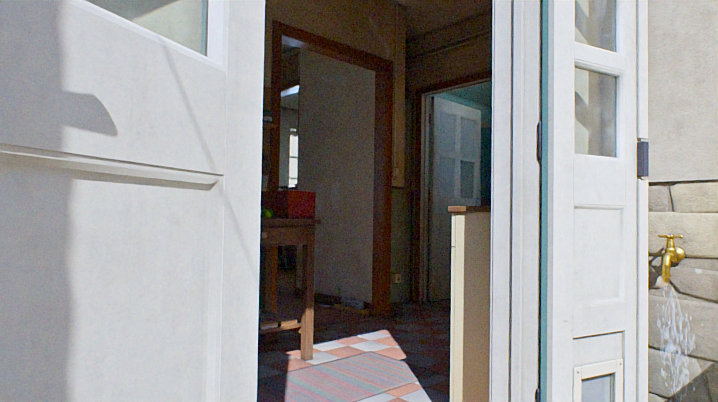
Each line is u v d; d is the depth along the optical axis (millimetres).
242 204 667
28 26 397
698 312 1526
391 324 3602
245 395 675
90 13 450
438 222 4684
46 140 412
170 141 544
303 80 4814
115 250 486
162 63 532
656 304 1615
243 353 670
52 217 425
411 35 4639
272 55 3107
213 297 621
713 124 1507
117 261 488
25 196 405
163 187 549
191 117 574
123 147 485
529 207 1433
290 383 2262
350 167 4239
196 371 598
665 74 1611
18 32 390
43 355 418
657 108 1626
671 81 1597
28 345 406
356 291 4133
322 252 4502
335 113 4418
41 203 417
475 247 1755
